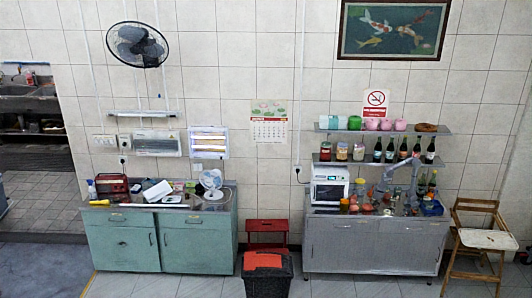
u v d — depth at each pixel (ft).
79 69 12.271
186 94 12.465
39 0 11.423
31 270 14.180
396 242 12.882
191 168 13.631
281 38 11.577
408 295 13.219
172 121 12.893
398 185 13.473
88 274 14.017
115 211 12.746
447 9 10.957
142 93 12.519
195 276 13.938
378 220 12.436
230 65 11.996
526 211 13.529
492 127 12.474
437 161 12.630
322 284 13.627
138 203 12.877
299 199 13.978
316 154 13.019
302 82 12.124
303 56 11.775
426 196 12.628
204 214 12.636
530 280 13.787
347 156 12.906
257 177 13.669
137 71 12.213
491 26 11.163
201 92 12.414
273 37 11.575
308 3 11.122
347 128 12.247
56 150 21.891
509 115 12.278
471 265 14.402
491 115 12.304
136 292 13.322
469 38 11.334
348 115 12.522
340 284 13.627
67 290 13.395
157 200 12.925
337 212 12.471
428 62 11.682
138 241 13.243
